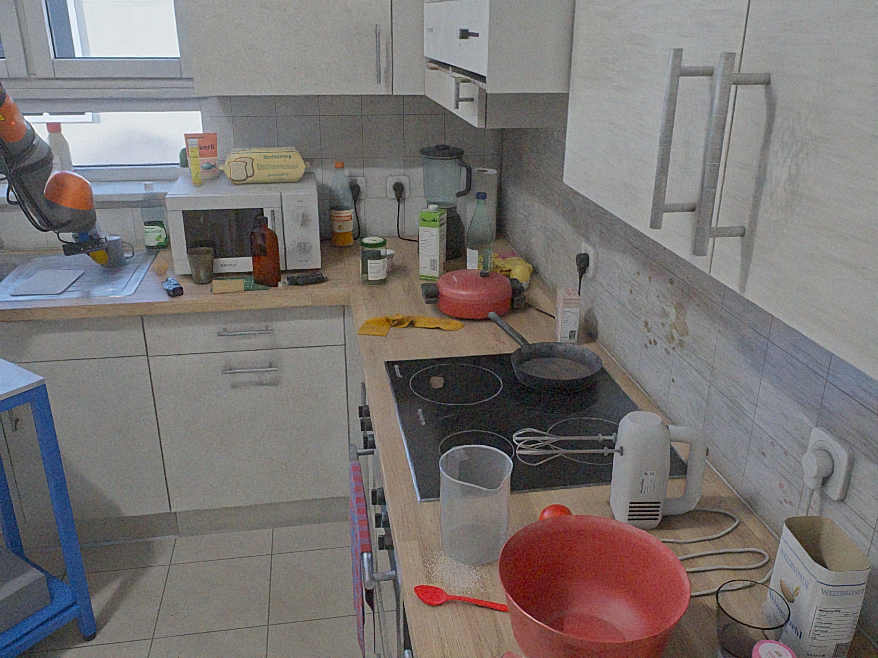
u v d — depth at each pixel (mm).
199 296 2288
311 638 2247
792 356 1182
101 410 2383
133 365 2346
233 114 2666
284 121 2703
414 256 2687
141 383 2372
